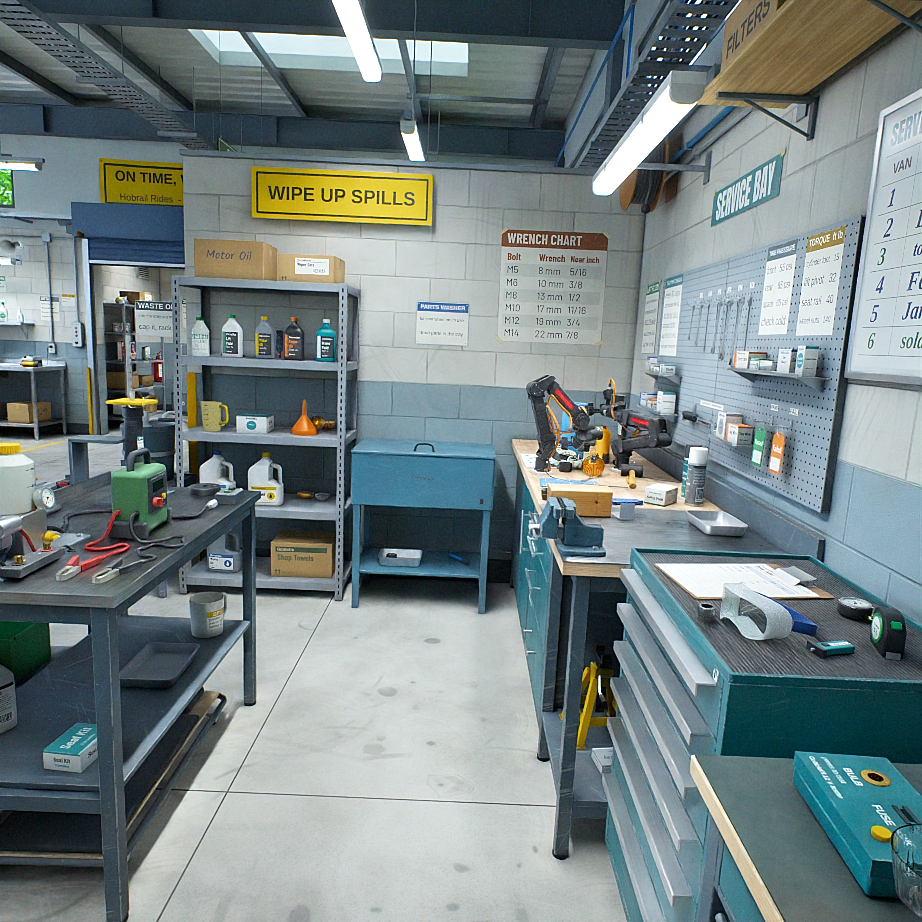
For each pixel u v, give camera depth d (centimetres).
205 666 228.0
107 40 648.3
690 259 303.8
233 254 357.8
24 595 153.6
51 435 896.7
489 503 363.0
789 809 88.9
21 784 166.6
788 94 194.1
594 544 189.5
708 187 284.5
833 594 149.9
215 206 387.3
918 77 150.6
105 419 924.5
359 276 393.7
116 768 162.7
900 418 151.4
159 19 511.1
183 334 1167.3
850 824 79.0
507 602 393.2
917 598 143.0
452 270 393.0
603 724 222.4
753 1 178.0
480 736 258.3
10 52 710.9
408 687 292.0
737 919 89.0
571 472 308.3
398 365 402.3
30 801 164.3
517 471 404.3
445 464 359.5
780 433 195.8
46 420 881.8
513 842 204.2
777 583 153.8
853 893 75.4
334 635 339.2
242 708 269.7
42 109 827.1
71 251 874.2
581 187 385.1
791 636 126.3
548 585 239.4
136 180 865.0
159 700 205.9
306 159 381.8
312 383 404.2
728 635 125.5
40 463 716.7
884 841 76.4
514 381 403.7
